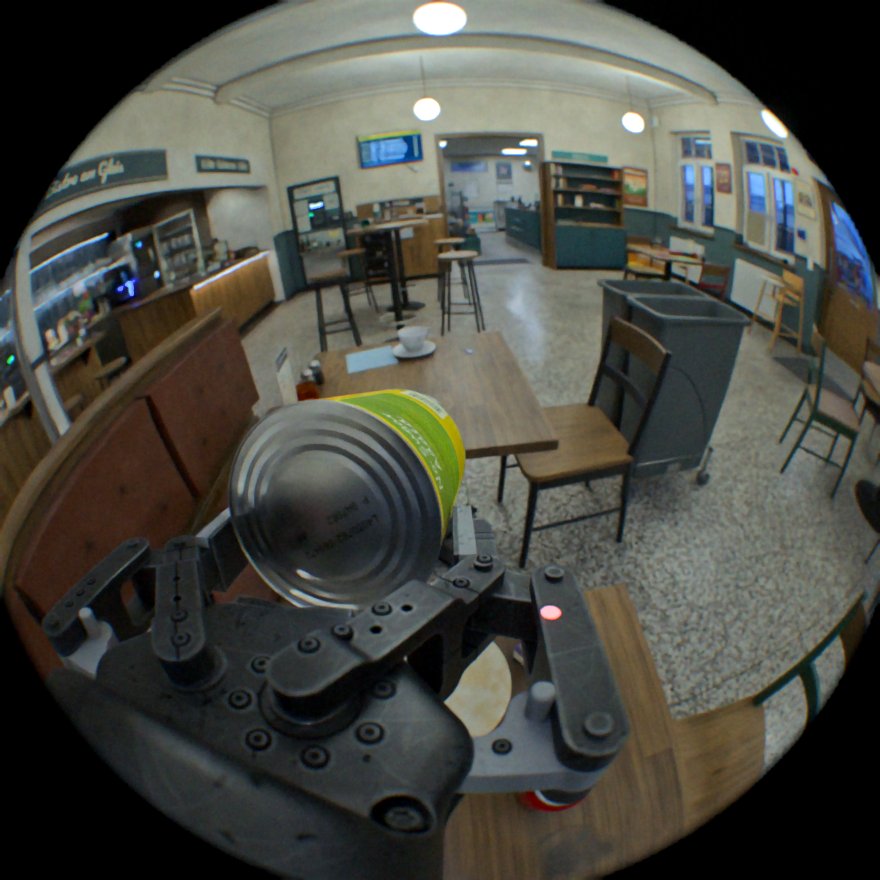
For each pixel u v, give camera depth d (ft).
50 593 1.358
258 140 13.115
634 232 18.504
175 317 11.121
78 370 7.251
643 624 3.753
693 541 4.567
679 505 5.153
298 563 0.403
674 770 0.884
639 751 1.019
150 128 5.561
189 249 17.066
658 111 13.038
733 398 7.437
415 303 14.534
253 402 5.256
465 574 0.315
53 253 8.996
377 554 0.387
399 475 0.371
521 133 15.337
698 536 4.617
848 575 3.064
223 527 0.386
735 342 3.928
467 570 0.321
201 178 9.260
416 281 18.313
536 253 23.541
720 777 1.151
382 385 3.681
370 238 18.468
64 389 6.679
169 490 3.123
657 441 4.803
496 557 0.340
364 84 12.913
